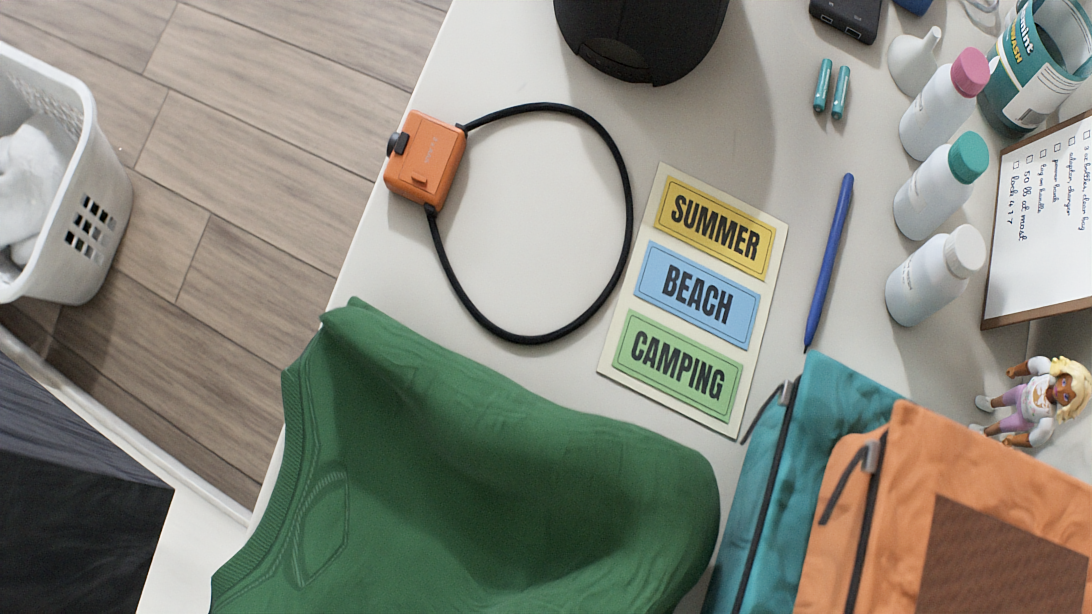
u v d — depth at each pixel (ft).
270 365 4.260
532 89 1.910
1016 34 1.630
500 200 1.840
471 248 1.813
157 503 1.521
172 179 4.571
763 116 1.878
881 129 1.865
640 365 1.727
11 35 4.964
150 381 4.255
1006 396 1.562
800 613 1.247
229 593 1.587
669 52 1.773
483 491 1.598
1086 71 1.574
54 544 1.168
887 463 1.062
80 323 4.358
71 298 4.180
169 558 2.424
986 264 1.769
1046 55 1.530
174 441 4.165
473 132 1.886
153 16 4.900
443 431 1.503
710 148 1.860
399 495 1.624
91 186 3.938
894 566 1.014
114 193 4.233
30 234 4.019
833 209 1.814
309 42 4.770
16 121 4.598
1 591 1.032
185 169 4.584
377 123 4.604
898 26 1.943
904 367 1.714
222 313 4.343
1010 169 1.775
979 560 1.006
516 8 1.971
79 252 4.017
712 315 1.750
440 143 1.808
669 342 1.738
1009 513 1.022
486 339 1.760
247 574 1.606
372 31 4.769
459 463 1.538
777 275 1.777
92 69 4.822
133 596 1.498
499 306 1.778
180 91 4.729
